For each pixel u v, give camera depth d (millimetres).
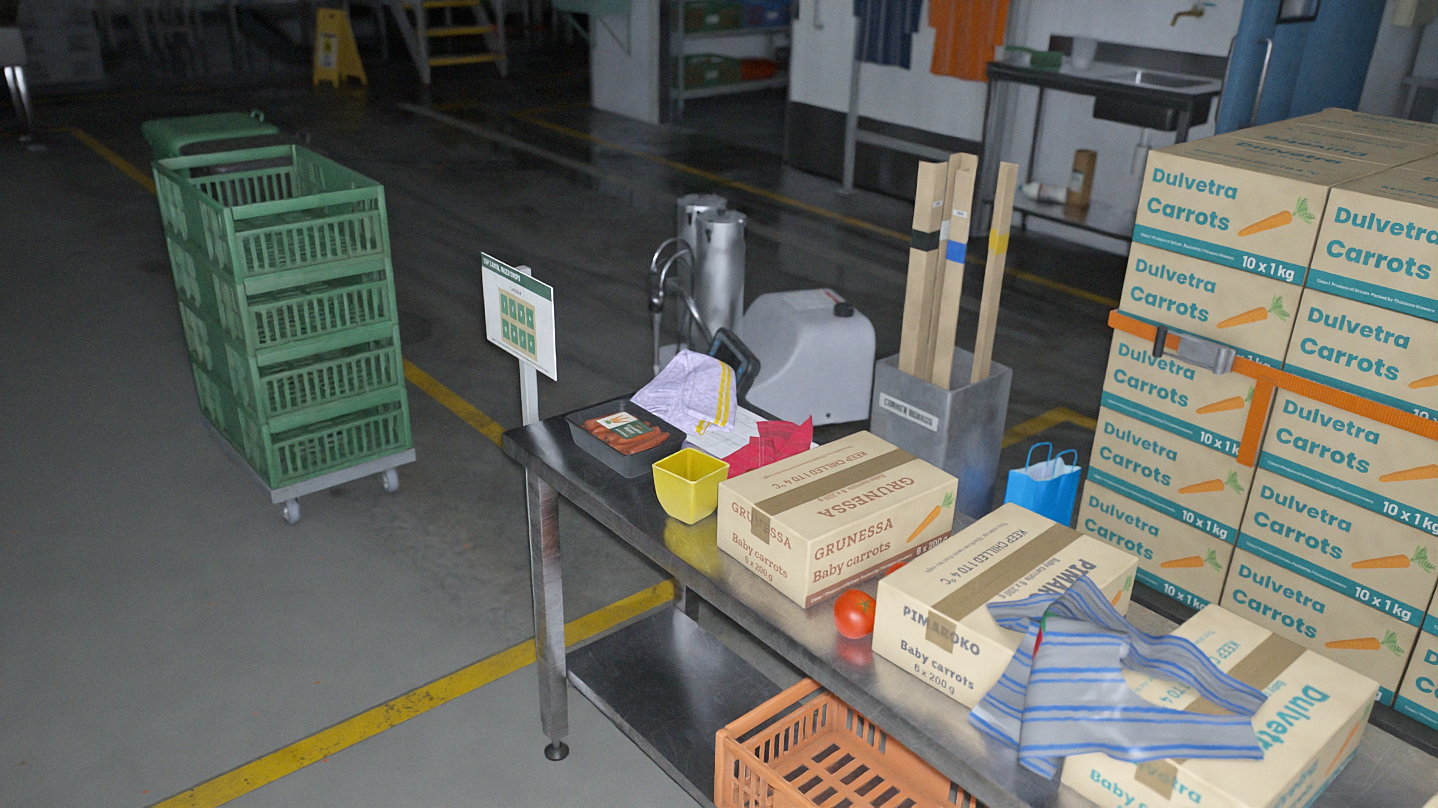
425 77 9470
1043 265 5350
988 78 5495
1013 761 1256
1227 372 2301
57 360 4017
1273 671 1240
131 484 3226
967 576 1396
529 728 2344
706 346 3459
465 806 2143
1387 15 5100
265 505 3139
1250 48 3920
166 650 2546
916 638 1364
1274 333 2231
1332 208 2083
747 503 1553
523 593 2786
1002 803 1224
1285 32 4010
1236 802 1062
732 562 1609
